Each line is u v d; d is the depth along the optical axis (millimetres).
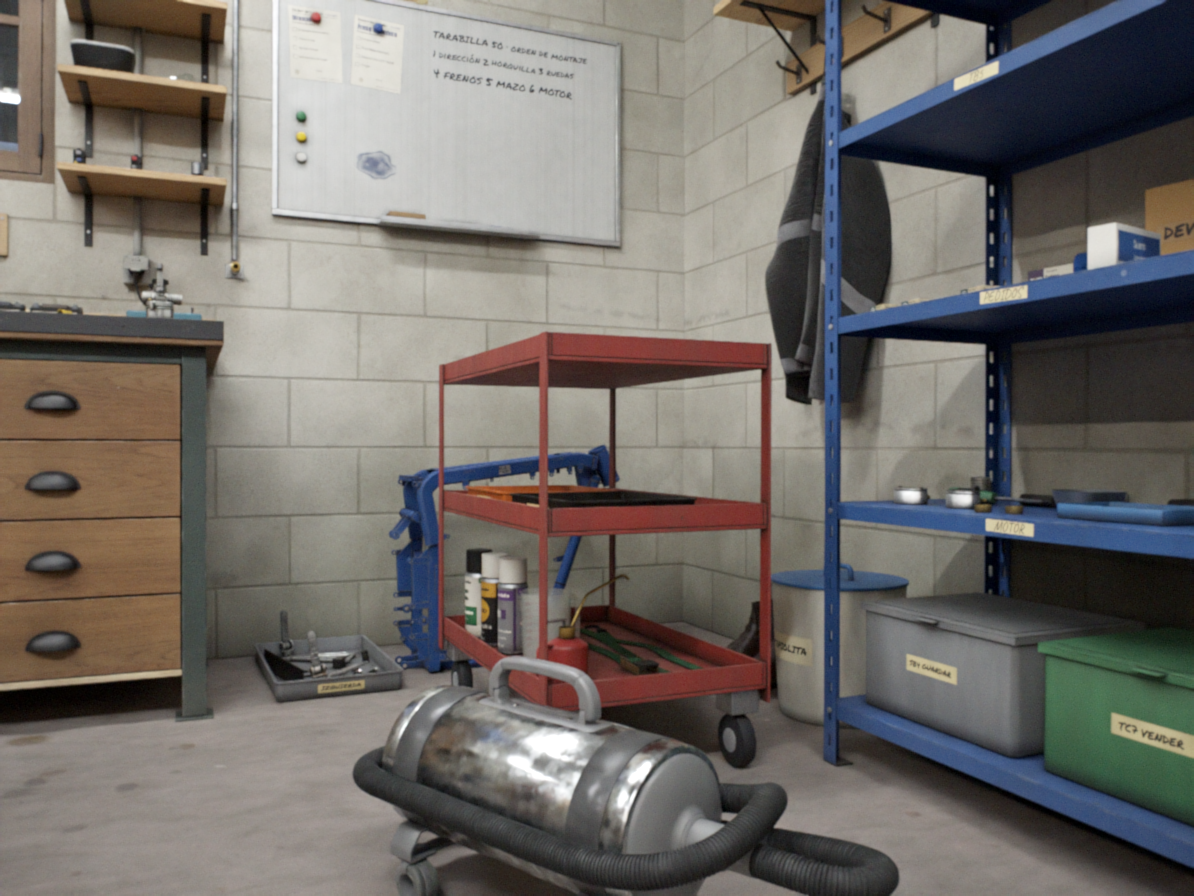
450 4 2943
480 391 2989
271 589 2744
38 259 2505
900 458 2283
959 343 2108
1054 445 1877
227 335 2693
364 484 2848
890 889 967
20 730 2006
